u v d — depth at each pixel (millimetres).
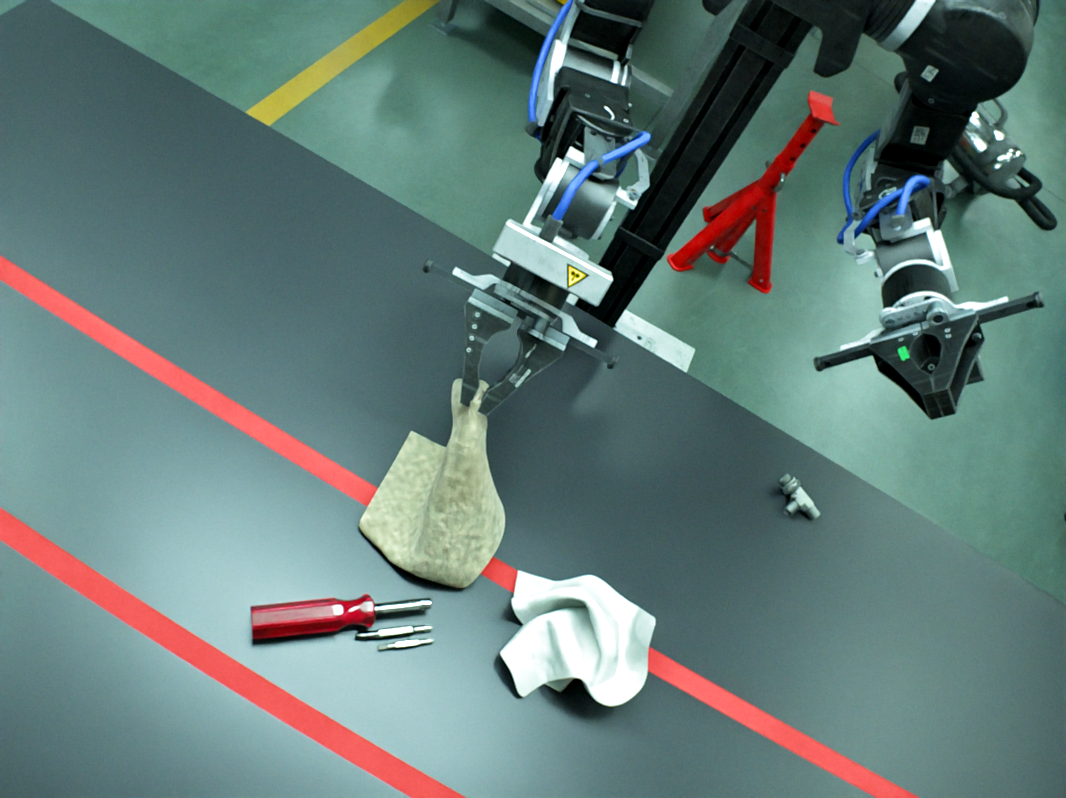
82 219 851
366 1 2356
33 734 596
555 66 793
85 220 851
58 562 668
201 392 790
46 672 622
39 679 618
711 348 2030
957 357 584
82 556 677
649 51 2658
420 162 2067
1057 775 849
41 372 750
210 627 681
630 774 721
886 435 2058
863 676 844
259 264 889
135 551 694
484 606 764
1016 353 2416
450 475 701
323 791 640
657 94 2210
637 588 821
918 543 962
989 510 2033
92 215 857
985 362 2344
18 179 852
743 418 982
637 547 846
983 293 2525
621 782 715
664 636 802
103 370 771
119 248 846
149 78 984
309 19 2238
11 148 870
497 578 782
